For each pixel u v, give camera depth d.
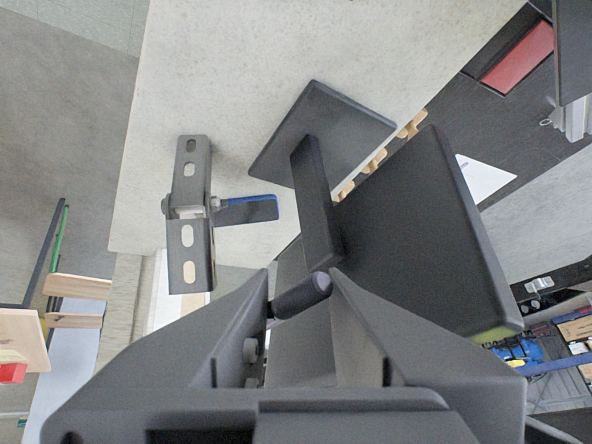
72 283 1.909
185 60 0.346
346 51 0.360
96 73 1.340
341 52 0.360
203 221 0.365
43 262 1.703
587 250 3.806
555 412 0.187
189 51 0.338
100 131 1.582
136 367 0.055
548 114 0.588
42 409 2.429
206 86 0.374
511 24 0.434
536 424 0.124
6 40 1.189
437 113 0.555
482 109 0.560
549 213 2.891
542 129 0.620
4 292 2.871
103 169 1.793
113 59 1.302
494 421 0.051
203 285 0.360
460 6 0.333
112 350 0.639
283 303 0.116
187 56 0.342
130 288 0.719
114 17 1.175
